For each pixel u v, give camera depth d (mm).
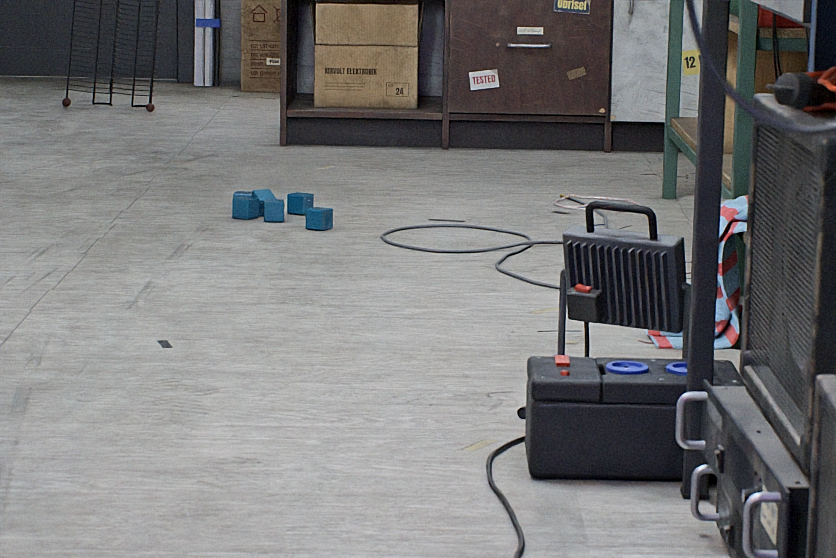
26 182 5382
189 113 6944
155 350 3550
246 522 2630
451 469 2879
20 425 3062
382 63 6212
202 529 2599
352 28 6190
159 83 7876
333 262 4372
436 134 6203
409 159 5945
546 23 6081
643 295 3126
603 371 2911
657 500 2755
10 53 7914
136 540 2552
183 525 2613
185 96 7451
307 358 3514
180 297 3989
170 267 4284
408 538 2579
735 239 4086
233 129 6545
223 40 7894
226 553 2510
